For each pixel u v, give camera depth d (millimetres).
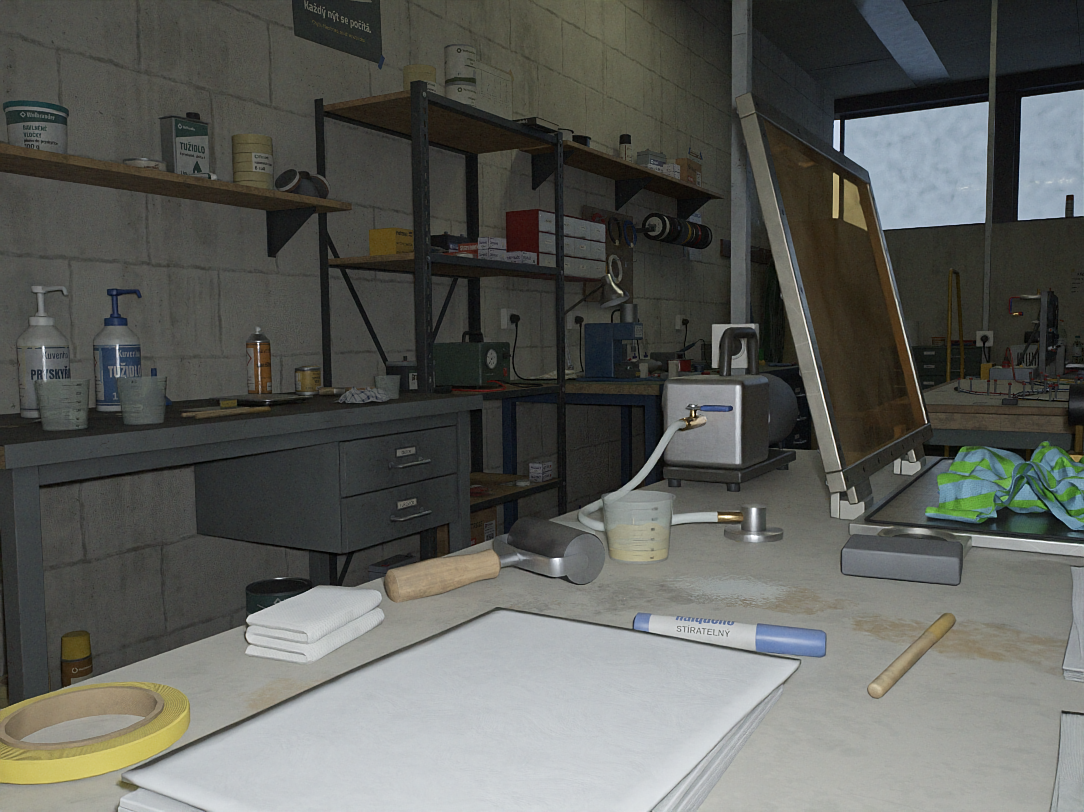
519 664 560
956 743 513
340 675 546
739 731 497
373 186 3252
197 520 2538
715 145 6083
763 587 826
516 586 842
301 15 2942
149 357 2507
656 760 432
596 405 4744
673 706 494
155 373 2406
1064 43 7135
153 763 437
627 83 4946
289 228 2813
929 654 653
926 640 655
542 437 4290
